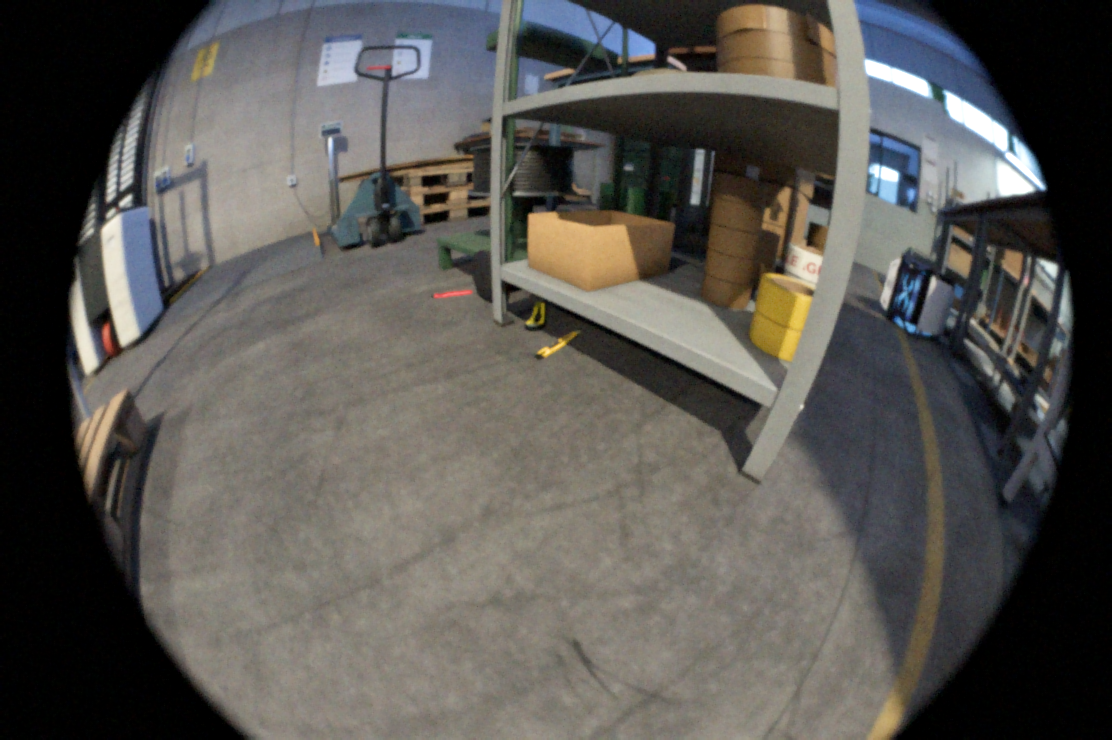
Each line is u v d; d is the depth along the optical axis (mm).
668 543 344
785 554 308
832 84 227
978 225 602
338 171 2378
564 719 162
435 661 202
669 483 427
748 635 225
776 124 341
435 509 368
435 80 2544
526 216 1112
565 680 202
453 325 810
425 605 256
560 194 981
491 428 508
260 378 546
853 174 214
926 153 1676
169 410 364
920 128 1569
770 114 304
